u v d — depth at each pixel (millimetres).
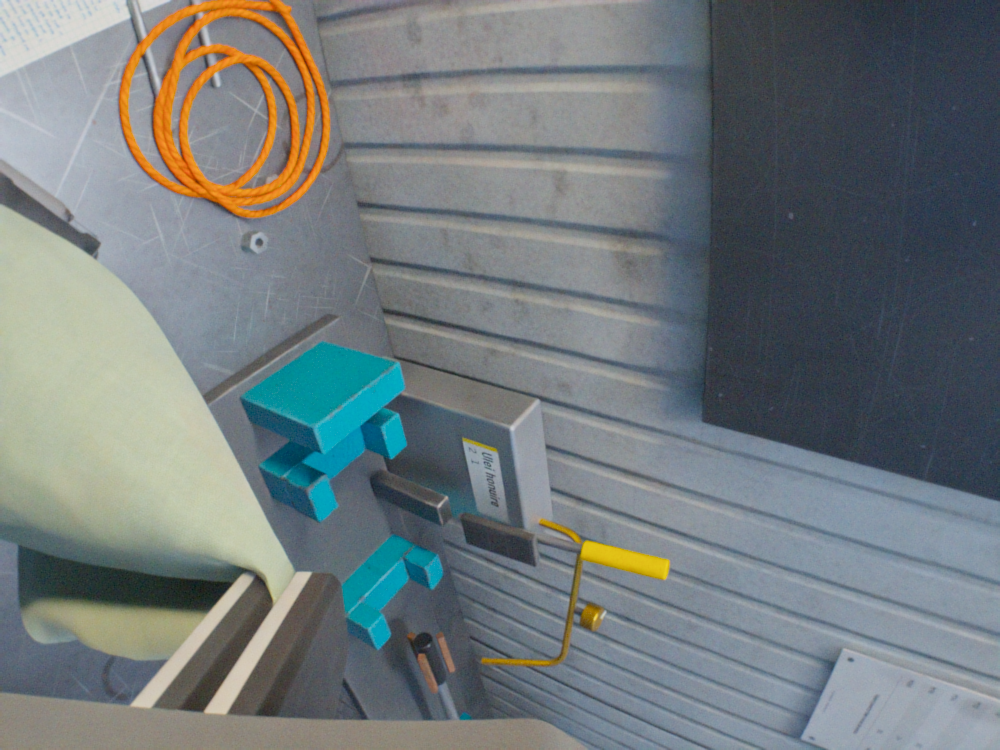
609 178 469
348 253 613
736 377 483
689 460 572
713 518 593
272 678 83
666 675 785
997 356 354
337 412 486
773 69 349
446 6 461
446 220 584
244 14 445
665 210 457
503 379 657
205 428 145
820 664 613
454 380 629
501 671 1064
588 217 498
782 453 509
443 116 522
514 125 489
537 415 589
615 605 761
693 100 400
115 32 374
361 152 597
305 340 569
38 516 128
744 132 381
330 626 110
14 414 127
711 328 473
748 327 454
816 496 511
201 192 455
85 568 164
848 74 325
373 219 639
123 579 155
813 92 343
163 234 448
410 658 832
